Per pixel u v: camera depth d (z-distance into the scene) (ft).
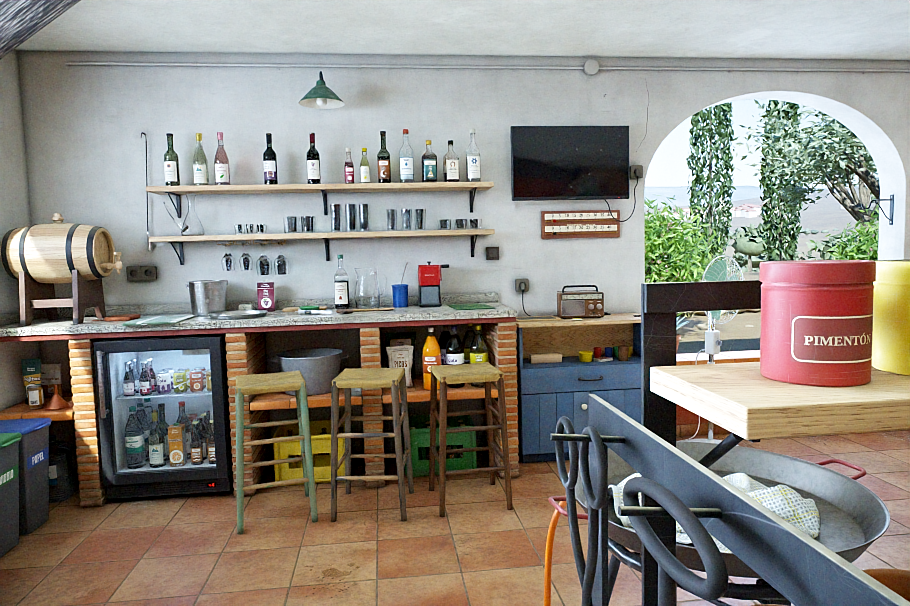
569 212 12.567
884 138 13.441
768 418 1.270
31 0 7.555
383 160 11.654
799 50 12.395
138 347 10.119
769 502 3.332
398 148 12.140
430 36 11.041
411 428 11.641
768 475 4.020
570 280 12.743
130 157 11.578
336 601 7.312
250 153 11.823
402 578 7.789
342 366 12.299
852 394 1.350
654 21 10.585
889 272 1.548
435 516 9.585
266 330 10.376
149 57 11.488
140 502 10.434
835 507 3.564
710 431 12.249
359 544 8.727
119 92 11.472
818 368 1.424
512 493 10.411
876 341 1.598
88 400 10.137
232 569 8.121
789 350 1.460
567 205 12.619
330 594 7.465
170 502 10.400
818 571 0.832
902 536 8.553
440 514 9.548
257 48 11.444
